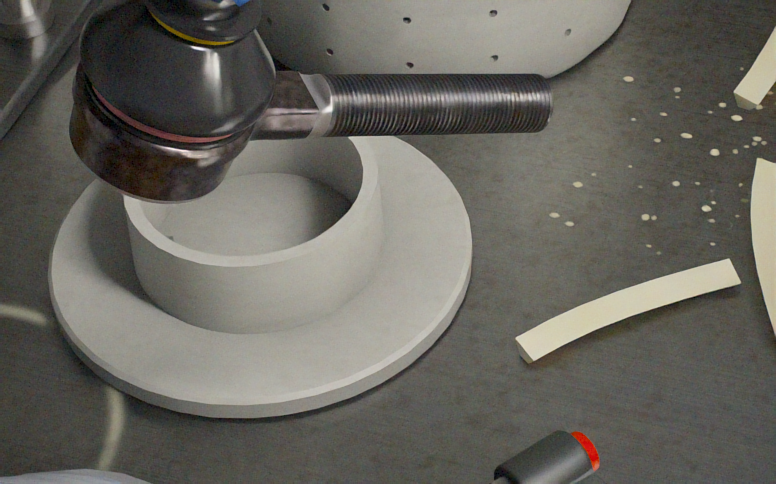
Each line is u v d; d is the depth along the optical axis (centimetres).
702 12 98.4
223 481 77.7
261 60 52.0
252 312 81.0
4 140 93.8
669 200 88.3
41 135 93.9
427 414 79.7
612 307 82.7
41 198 90.6
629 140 91.5
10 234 88.9
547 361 81.5
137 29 50.5
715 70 95.0
